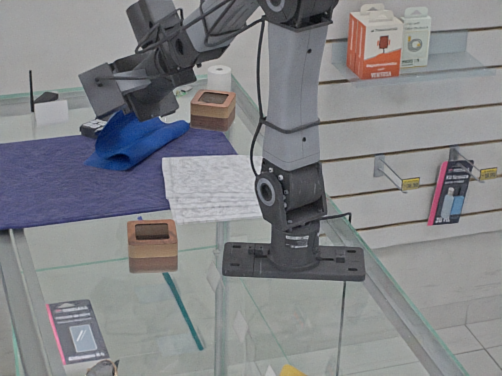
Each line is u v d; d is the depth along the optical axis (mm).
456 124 2785
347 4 2546
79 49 2424
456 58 2698
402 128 2742
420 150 2804
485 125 2813
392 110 2710
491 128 2823
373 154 2767
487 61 2728
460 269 3026
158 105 1736
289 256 1518
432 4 2611
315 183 1500
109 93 1614
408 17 2535
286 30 1388
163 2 1648
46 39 2391
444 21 2641
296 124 1455
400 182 2814
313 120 1471
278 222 1491
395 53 2502
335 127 2684
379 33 2467
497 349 3023
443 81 2716
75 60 2432
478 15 2662
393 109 2710
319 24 1391
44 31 2381
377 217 2841
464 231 2947
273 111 1454
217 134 1907
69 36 2403
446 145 2821
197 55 1562
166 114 1751
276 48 1413
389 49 2493
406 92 2699
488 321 3140
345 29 2574
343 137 2704
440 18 2634
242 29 1417
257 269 1527
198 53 1557
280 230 1509
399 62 2516
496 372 2934
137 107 1717
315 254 1533
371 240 2868
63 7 2370
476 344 3042
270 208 1497
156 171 1784
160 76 1583
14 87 2418
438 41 2661
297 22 1370
